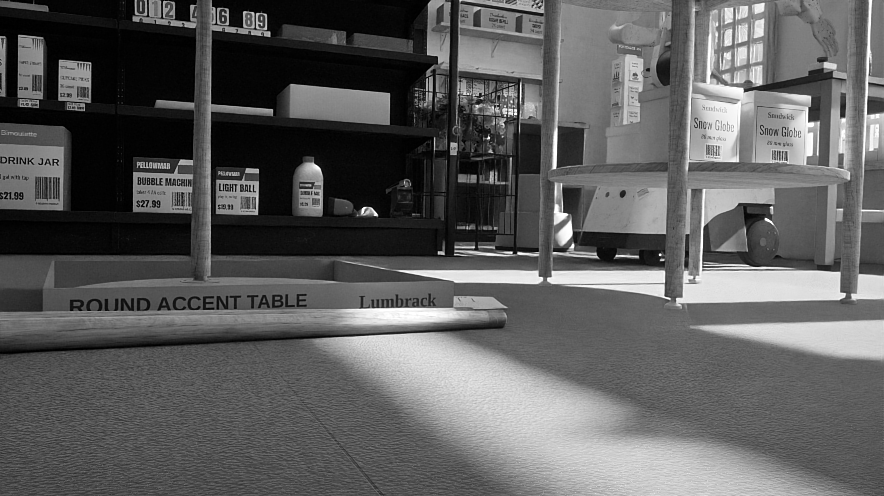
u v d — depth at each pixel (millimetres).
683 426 522
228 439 466
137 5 2605
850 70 1424
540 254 1675
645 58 6070
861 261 3262
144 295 886
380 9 3233
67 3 2757
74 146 2787
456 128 2953
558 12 1648
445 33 5591
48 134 2384
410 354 779
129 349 767
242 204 2635
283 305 967
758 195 2666
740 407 581
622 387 644
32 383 603
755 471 428
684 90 1246
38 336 730
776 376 706
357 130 2808
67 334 742
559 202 3782
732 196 2636
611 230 2701
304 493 378
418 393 604
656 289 1651
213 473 404
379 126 2845
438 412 546
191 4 2929
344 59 2975
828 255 2589
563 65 6004
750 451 467
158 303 894
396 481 399
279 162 3090
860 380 695
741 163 1254
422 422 517
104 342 760
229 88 2999
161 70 2896
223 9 2719
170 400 560
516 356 782
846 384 676
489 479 406
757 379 690
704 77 1818
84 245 2454
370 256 2817
